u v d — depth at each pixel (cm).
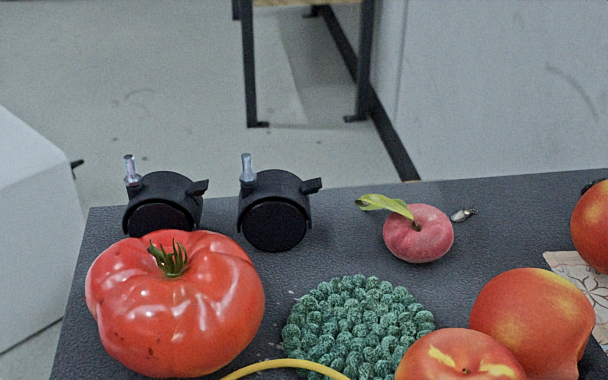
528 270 37.4
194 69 261.3
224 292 37.1
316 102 237.0
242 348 38.0
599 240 43.7
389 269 47.7
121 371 39.7
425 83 166.4
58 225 134.1
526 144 112.8
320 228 51.8
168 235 42.0
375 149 209.0
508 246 50.1
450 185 57.1
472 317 37.9
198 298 36.1
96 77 254.3
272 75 256.8
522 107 113.3
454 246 50.0
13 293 132.4
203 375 37.3
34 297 136.7
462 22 138.1
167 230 42.6
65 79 252.6
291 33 295.6
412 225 47.9
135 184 46.8
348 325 41.6
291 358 39.6
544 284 35.8
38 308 138.7
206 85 248.7
